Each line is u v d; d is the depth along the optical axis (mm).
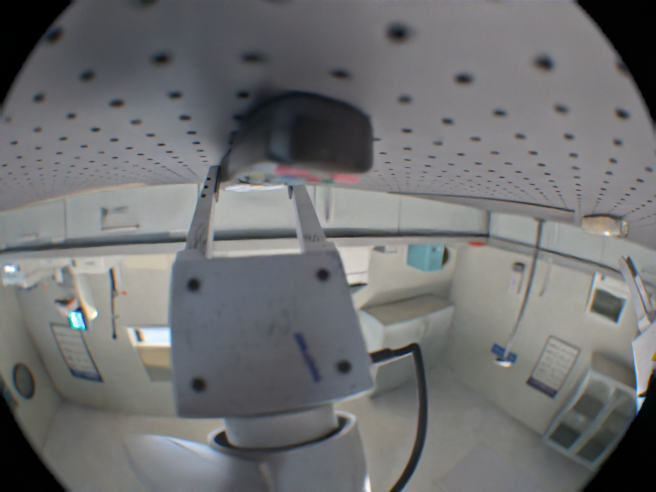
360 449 73
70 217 381
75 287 563
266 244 663
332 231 763
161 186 518
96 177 164
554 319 1041
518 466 600
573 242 637
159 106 58
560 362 891
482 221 1155
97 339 909
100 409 885
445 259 1311
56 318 710
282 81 56
